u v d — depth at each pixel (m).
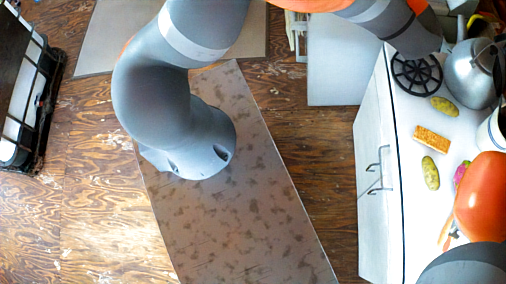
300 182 1.822
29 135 1.892
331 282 0.870
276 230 0.930
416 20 0.554
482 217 0.332
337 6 0.443
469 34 1.375
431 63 0.982
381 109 1.123
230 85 1.079
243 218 0.949
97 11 2.397
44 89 2.118
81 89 2.177
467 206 0.349
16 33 1.581
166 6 0.487
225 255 0.923
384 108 1.080
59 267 1.801
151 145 0.682
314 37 1.273
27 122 1.864
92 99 2.137
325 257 0.893
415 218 0.851
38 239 1.873
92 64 2.225
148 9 2.314
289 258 0.903
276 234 0.926
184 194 0.988
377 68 1.147
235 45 2.120
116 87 0.620
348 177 1.802
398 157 0.922
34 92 1.924
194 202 0.978
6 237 1.901
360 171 1.580
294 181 1.827
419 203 0.862
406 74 0.962
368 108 1.351
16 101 1.724
